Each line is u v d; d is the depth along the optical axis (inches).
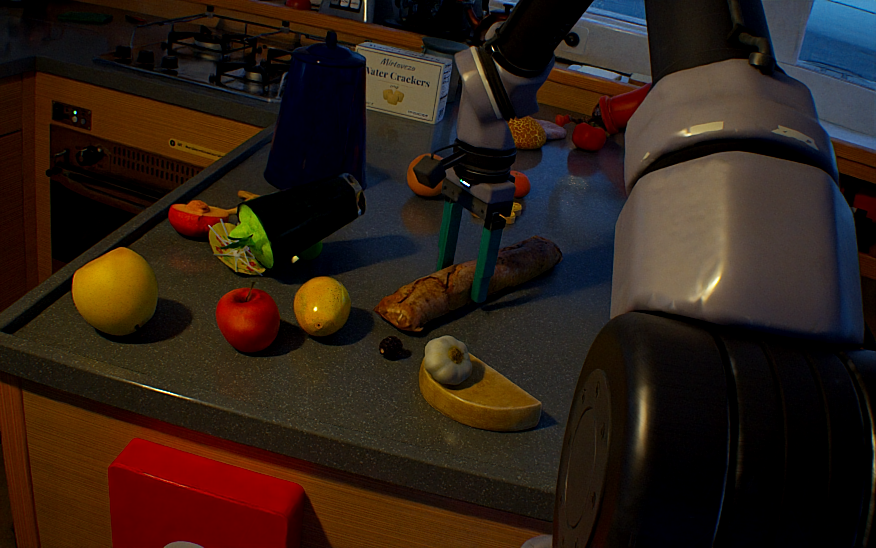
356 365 34.82
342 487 30.79
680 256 13.27
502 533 30.27
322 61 47.99
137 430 31.68
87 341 33.03
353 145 50.46
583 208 56.02
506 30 32.53
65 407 32.01
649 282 13.45
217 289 38.62
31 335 32.66
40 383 31.14
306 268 41.94
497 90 35.16
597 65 92.87
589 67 86.41
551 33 31.25
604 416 12.13
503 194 37.74
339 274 41.92
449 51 72.60
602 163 66.04
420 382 33.78
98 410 31.70
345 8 88.14
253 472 31.23
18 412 32.62
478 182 37.64
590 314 42.28
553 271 46.23
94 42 77.56
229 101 63.72
